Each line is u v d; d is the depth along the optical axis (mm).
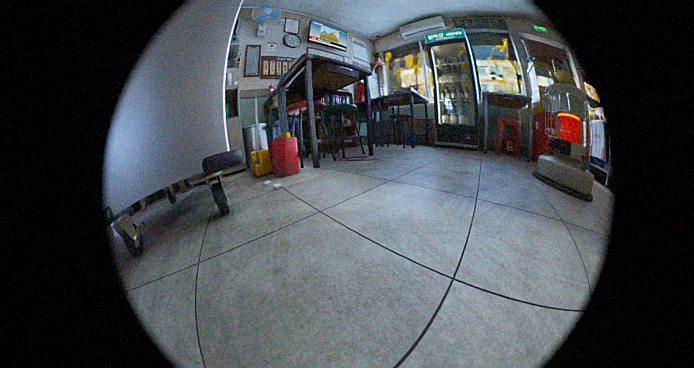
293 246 231
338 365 68
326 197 430
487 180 468
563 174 243
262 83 1305
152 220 252
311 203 397
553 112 261
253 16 748
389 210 331
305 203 399
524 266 112
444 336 81
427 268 169
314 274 176
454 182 473
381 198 397
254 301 123
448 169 654
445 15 1073
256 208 382
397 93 1603
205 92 187
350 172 703
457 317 95
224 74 208
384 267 182
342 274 176
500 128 1093
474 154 1195
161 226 231
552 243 110
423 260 184
